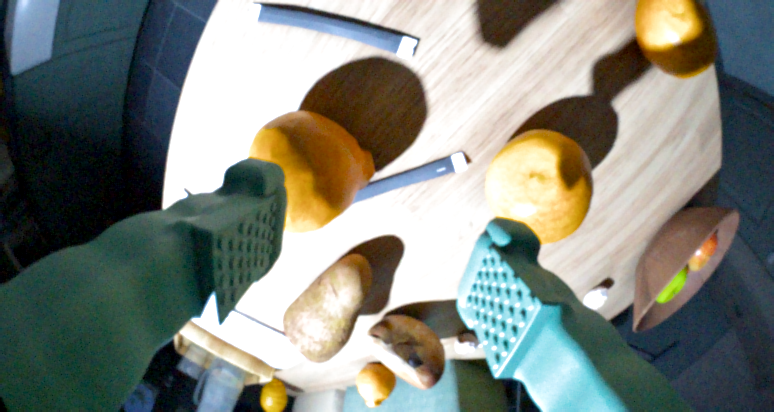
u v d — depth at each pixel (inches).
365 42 4.93
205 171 7.15
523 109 5.73
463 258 8.72
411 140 6.42
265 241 2.38
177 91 36.52
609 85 4.94
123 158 43.90
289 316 8.48
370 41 4.89
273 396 18.97
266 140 4.24
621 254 8.68
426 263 8.92
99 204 36.87
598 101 5.27
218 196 2.06
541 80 5.25
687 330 44.62
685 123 4.84
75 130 20.06
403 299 10.25
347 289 7.32
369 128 6.29
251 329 13.03
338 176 4.74
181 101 5.75
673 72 2.91
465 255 8.64
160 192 51.21
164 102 37.54
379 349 9.31
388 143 6.49
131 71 31.20
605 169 6.42
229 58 5.17
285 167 4.13
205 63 5.18
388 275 9.37
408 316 11.05
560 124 5.82
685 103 4.43
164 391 50.18
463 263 8.87
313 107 6.00
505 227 2.56
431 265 8.97
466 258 8.72
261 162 2.42
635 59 4.29
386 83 5.63
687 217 6.08
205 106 5.90
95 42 15.33
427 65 5.34
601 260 8.86
